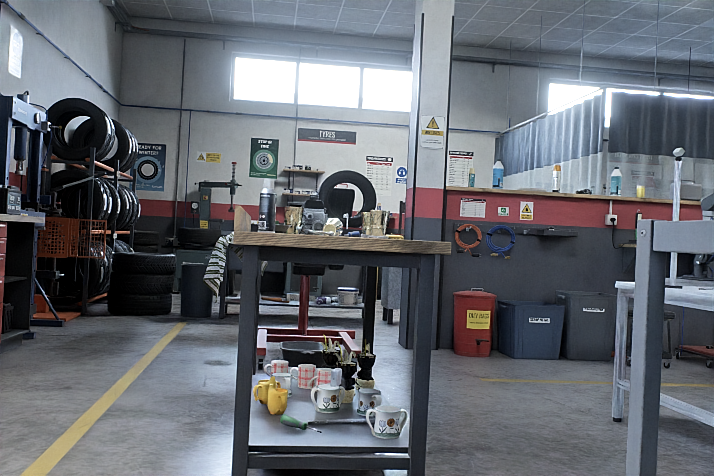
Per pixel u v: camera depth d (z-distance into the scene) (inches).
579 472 105.74
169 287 278.31
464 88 431.95
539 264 228.39
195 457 103.66
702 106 296.56
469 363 198.83
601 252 231.14
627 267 229.16
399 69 430.77
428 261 89.77
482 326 210.21
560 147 336.86
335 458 88.56
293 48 418.56
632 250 226.41
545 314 211.56
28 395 135.97
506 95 435.37
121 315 268.19
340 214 419.20
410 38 422.11
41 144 230.96
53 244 244.94
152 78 408.03
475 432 125.47
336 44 421.87
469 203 225.42
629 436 28.74
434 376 176.62
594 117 300.31
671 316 206.43
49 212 247.62
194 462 101.39
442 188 221.09
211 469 98.76
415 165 219.88
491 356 213.57
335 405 107.82
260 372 170.43
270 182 102.50
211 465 100.46
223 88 413.22
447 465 105.89
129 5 386.60
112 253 299.58
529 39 412.02
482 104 433.38
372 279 136.98
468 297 210.27
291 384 126.70
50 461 98.66
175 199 408.35
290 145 418.17
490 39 416.02
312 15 387.79
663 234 27.52
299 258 88.05
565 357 217.53
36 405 128.78
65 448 104.75
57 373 157.48
